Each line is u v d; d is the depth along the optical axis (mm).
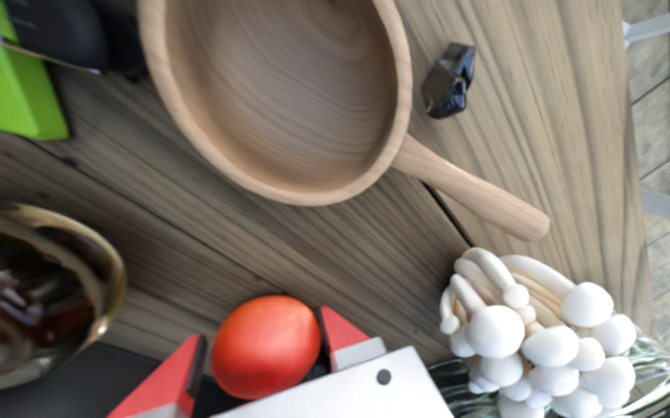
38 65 75
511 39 96
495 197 90
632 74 936
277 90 90
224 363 106
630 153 134
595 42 102
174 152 97
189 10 62
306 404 79
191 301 138
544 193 139
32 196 97
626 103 118
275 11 76
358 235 133
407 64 68
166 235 115
